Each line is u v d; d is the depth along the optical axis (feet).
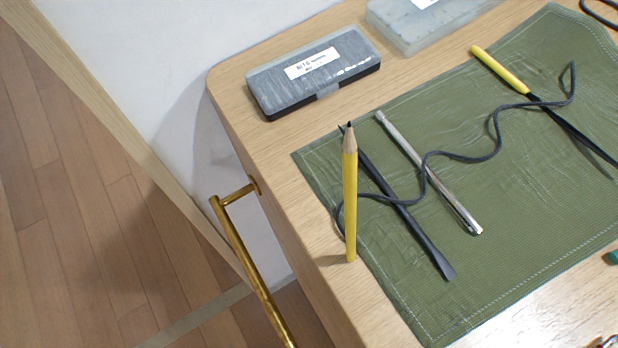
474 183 1.076
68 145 4.546
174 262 3.824
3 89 5.002
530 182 1.059
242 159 1.580
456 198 1.044
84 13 1.040
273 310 1.348
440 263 0.977
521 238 1.005
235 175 1.934
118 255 3.904
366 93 1.252
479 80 1.230
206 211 2.039
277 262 3.115
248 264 1.425
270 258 2.976
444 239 1.021
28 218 4.169
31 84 5.009
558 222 1.015
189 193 1.850
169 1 1.131
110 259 3.892
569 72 1.197
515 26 1.322
